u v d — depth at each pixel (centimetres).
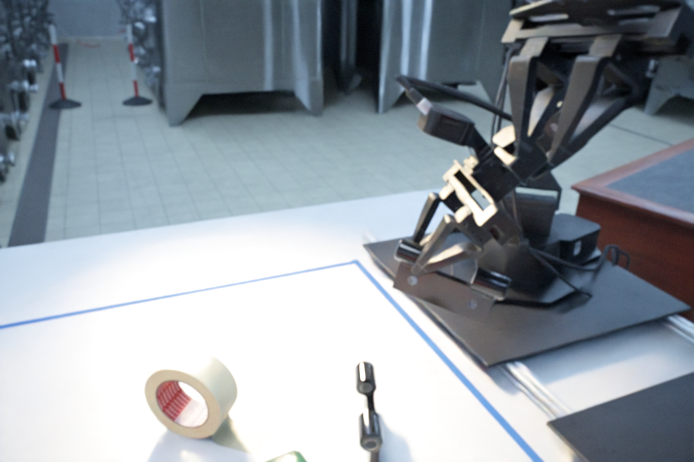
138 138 481.1
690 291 168.0
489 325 83.8
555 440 67.4
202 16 487.6
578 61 40.2
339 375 76.9
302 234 115.7
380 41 555.7
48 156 433.2
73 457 63.1
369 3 565.5
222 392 63.5
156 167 417.1
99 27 1009.2
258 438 66.4
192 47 494.7
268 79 530.3
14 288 94.2
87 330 84.4
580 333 82.7
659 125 571.7
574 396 74.4
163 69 496.1
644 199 175.6
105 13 1004.0
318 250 109.6
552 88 47.4
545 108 45.9
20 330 83.9
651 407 69.1
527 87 44.6
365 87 700.6
